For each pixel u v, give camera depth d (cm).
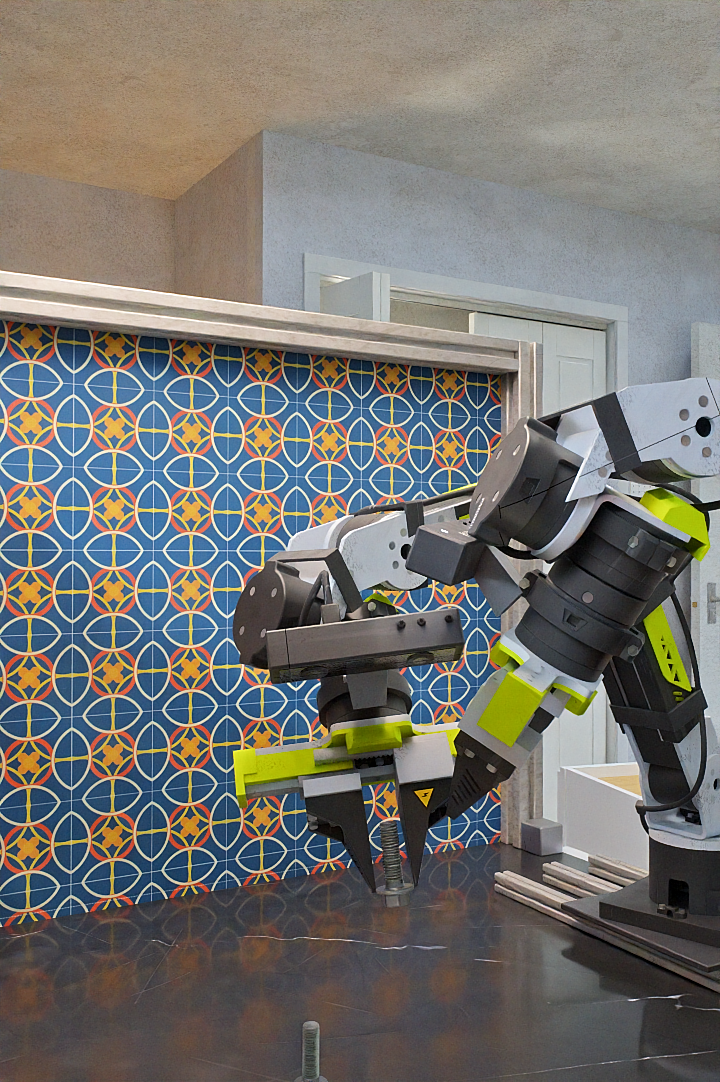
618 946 99.7
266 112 298.7
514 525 56.9
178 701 114.6
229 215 331.3
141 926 105.2
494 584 61.8
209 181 345.8
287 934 103.1
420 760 68.7
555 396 372.0
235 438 118.3
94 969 94.3
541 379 135.6
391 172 333.4
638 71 272.9
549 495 56.4
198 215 353.8
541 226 364.8
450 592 132.9
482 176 348.9
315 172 319.3
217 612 117.0
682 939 94.8
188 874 115.0
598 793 193.5
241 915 108.5
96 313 106.4
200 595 116.0
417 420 130.6
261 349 120.0
